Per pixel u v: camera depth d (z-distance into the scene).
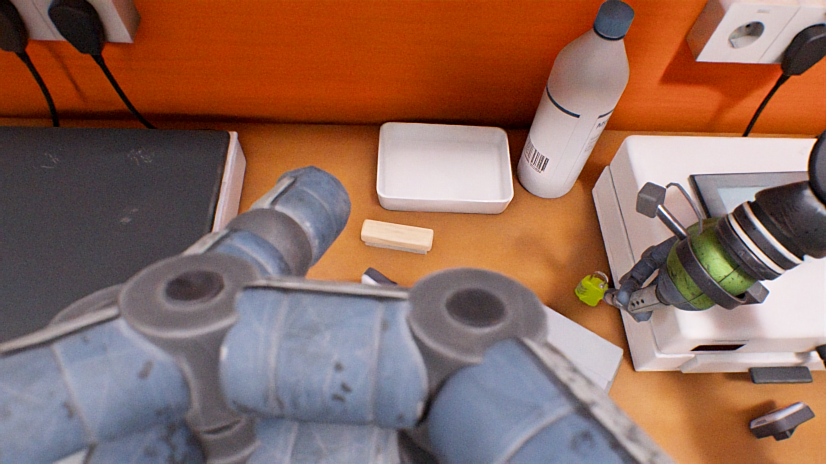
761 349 0.544
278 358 0.058
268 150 0.735
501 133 0.738
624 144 0.629
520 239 0.692
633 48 0.688
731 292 0.402
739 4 0.586
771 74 0.738
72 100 0.728
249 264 0.067
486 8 0.627
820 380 0.623
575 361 0.586
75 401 0.052
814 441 0.586
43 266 0.528
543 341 0.059
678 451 0.570
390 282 0.588
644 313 0.486
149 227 0.560
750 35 0.640
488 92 0.746
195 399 0.061
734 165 0.612
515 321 0.061
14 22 0.550
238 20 0.628
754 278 0.399
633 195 0.605
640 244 0.589
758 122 0.826
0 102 0.726
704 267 0.402
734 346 0.528
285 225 0.097
